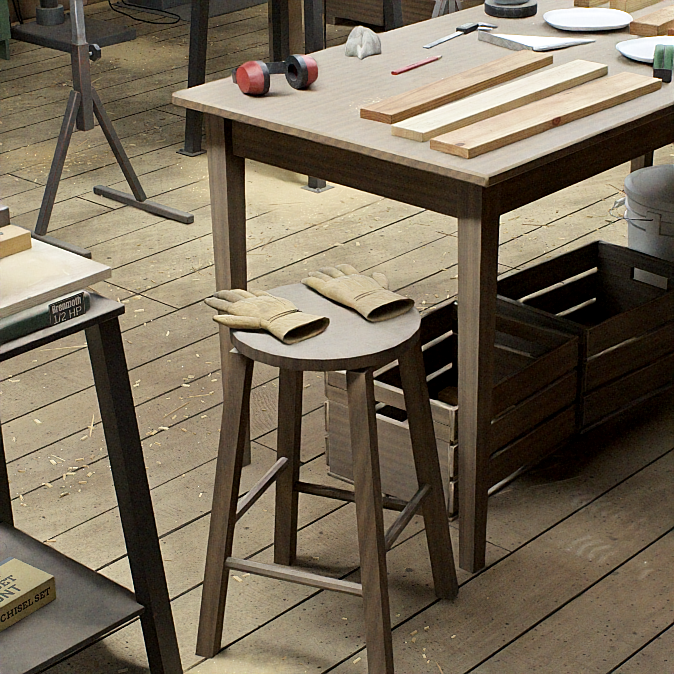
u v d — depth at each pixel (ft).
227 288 11.672
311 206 17.298
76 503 11.831
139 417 13.031
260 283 15.467
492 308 10.228
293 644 10.222
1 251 9.000
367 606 9.570
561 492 11.866
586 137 10.198
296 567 11.022
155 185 18.000
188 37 23.815
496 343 12.695
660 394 13.254
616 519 11.512
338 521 11.552
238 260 11.621
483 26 12.704
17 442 12.682
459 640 10.233
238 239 11.562
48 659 9.090
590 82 11.265
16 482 12.118
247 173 18.274
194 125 18.796
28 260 8.979
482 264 10.023
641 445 12.485
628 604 10.557
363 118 10.585
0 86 21.663
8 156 19.005
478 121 10.479
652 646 10.140
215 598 9.959
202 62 18.563
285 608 10.585
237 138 11.192
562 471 12.143
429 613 10.506
